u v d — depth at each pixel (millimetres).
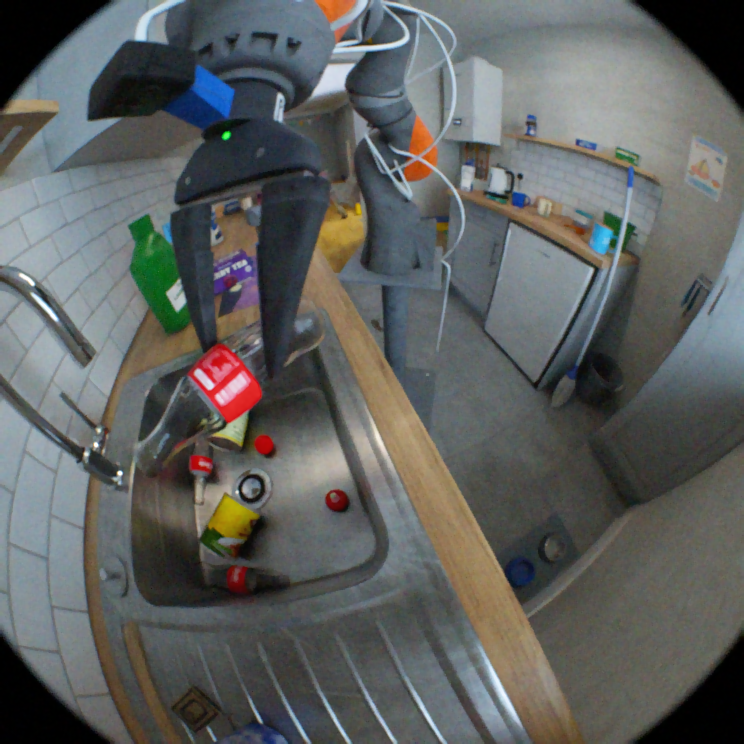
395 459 291
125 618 118
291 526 384
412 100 1291
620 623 203
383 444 301
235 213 1446
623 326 1077
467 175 1308
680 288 615
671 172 363
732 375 252
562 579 663
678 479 493
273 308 135
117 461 281
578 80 452
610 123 506
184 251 135
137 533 223
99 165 274
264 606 177
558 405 1263
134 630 112
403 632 164
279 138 89
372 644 157
